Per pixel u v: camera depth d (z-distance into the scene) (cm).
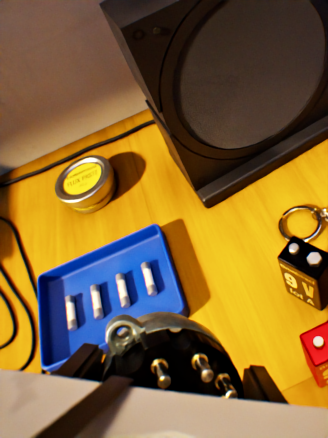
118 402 6.5
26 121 38.4
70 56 35.8
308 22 26.5
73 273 29.8
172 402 6.9
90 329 26.4
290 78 28.8
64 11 33.1
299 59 28.1
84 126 41.0
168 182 34.0
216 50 24.6
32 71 35.4
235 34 24.5
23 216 35.7
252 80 27.3
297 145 31.6
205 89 25.9
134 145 38.4
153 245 29.8
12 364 26.1
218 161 30.2
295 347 22.7
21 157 40.7
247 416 6.7
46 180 38.3
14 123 38.1
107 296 27.8
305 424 6.7
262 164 31.1
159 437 5.7
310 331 18.8
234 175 31.1
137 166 36.3
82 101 39.1
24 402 6.0
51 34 33.9
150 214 32.1
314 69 29.3
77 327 26.5
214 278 27.0
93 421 5.7
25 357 26.3
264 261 26.9
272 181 31.3
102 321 26.6
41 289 28.4
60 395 6.5
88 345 13.6
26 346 26.8
